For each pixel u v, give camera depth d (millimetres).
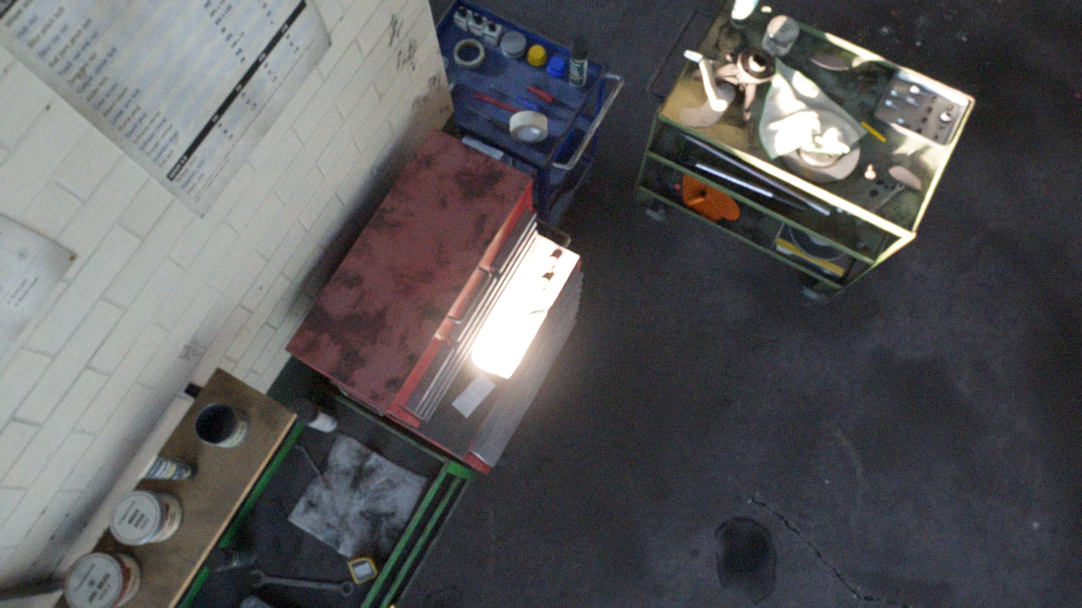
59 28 859
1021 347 2992
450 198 1753
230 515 1429
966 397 2942
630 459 2906
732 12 2432
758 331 3034
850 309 3050
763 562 2792
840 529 2818
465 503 2875
